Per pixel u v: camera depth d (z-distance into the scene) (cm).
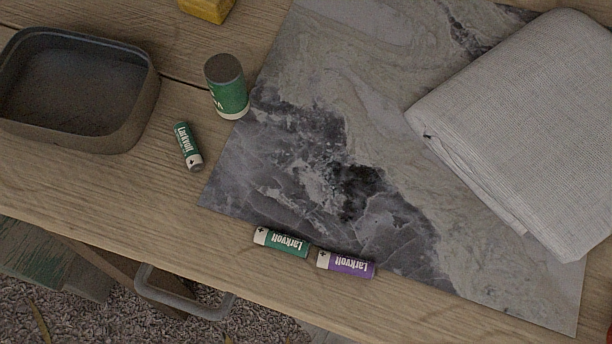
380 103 54.3
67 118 54.3
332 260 46.3
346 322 45.7
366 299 46.4
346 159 51.8
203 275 47.6
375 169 51.2
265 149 52.4
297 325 132.9
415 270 47.1
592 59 52.3
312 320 47.6
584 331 45.2
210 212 50.0
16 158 52.8
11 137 53.8
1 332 134.4
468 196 49.9
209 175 51.6
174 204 50.4
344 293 46.7
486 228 48.6
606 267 47.3
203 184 51.2
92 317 135.1
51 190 51.3
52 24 59.4
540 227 46.3
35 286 138.7
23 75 56.4
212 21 58.7
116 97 55.2
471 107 50.5
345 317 45.8
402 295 46.5
